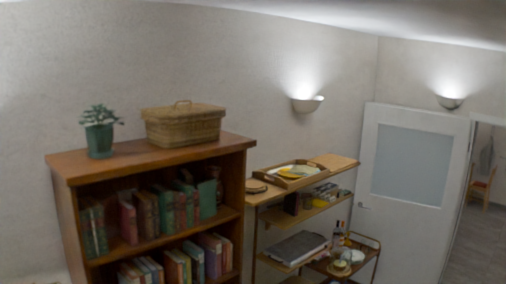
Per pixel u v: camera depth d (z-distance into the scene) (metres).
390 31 2.673
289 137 2.654
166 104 1.874
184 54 1.884
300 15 2.225
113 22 1.556
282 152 2.632
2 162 1.302
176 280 1.771
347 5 1.583
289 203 2.558
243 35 2.144
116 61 1.618
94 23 1.490
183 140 1.641
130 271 1.598
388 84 3.379
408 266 3.304
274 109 2.477
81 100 1.534
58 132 1.481
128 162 1.395
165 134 1.581
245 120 2.305
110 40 1.569
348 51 3.006
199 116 1.651
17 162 1.356
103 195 1.555
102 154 1.414
